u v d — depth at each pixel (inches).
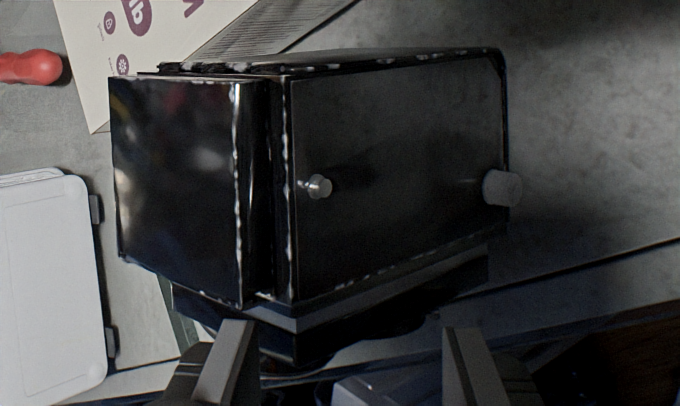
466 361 4.78
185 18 12.99
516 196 9.81
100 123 15.72
